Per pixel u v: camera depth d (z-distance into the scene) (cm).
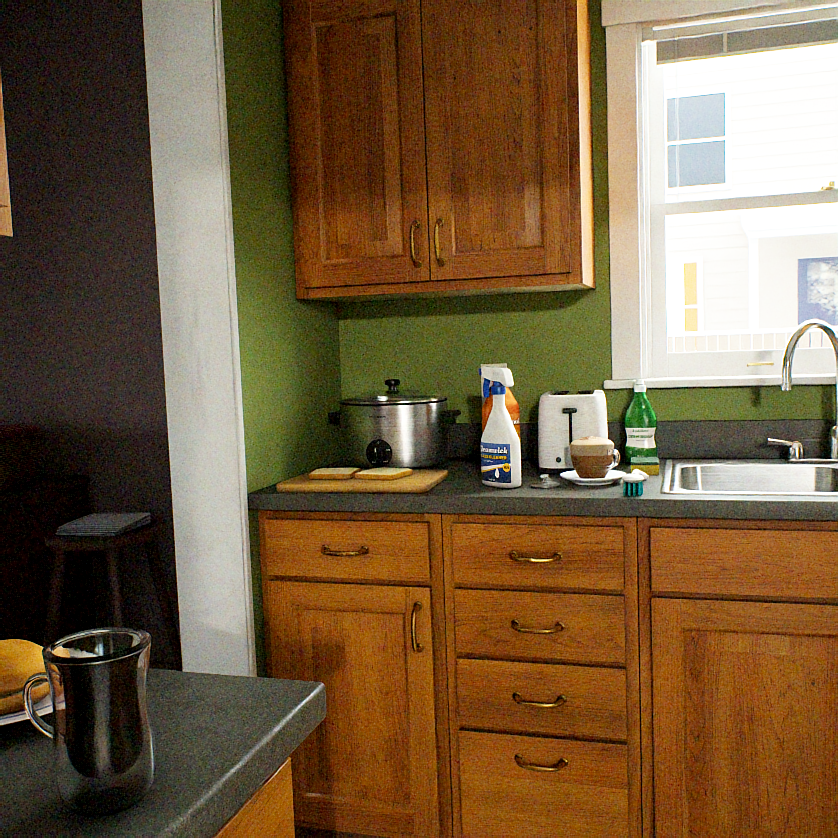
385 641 206.7
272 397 225.1
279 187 230.3
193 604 214.1
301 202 232.4
